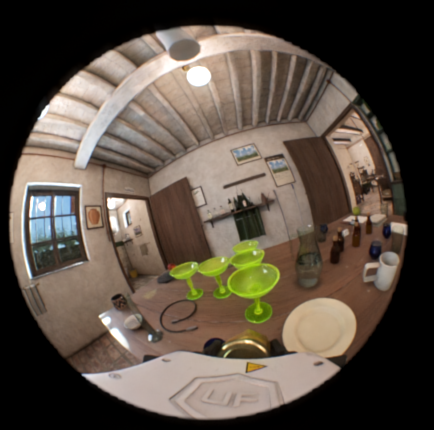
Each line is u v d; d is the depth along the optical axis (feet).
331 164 3.204
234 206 6.161
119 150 4.076
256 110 3.555
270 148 5.019
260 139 5.117
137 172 6.902
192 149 6.589
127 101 1.329
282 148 4.748
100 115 1.151
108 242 3.896
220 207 6.420
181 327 0.768
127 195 5.747
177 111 3.308
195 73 0.862
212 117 4.270
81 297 1.557
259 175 5.449
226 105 3.439
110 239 4.055
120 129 2.818
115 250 4.159
